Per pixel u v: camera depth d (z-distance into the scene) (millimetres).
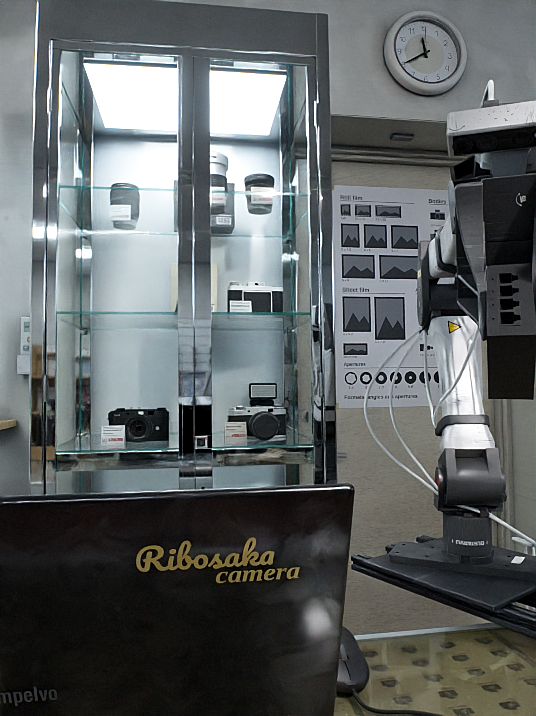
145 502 240
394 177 1891
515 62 1692
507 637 562
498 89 1679
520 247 427
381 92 1622
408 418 1855
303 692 285
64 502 235
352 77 1611
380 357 1850
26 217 1458
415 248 1887
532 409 1726
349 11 1621
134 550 246
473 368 731
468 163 540
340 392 1824
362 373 1838
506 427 1843
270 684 280
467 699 453
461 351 742
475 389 719
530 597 633
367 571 745
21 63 1476
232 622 265
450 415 706
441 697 457
